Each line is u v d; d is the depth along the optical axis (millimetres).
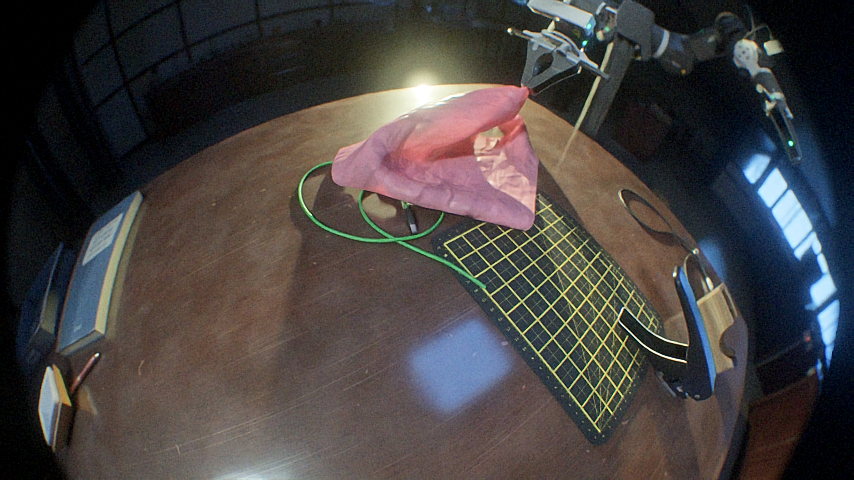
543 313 239
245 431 150
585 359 211
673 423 160
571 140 505
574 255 287
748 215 2191
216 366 176
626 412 178
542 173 389
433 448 166
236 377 176
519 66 4625
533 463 158
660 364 192
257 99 2528
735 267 1643
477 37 4023
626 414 177
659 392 187
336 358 202
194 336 187
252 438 148
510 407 188
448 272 261
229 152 374
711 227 2035
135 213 270
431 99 534
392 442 166
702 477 97
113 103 1150
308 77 2849
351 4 2513
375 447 163
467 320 233
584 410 181
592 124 557
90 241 194
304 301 228
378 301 236
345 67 2982
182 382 157
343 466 150
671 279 289
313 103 2310
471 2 3231
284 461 143
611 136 2830
